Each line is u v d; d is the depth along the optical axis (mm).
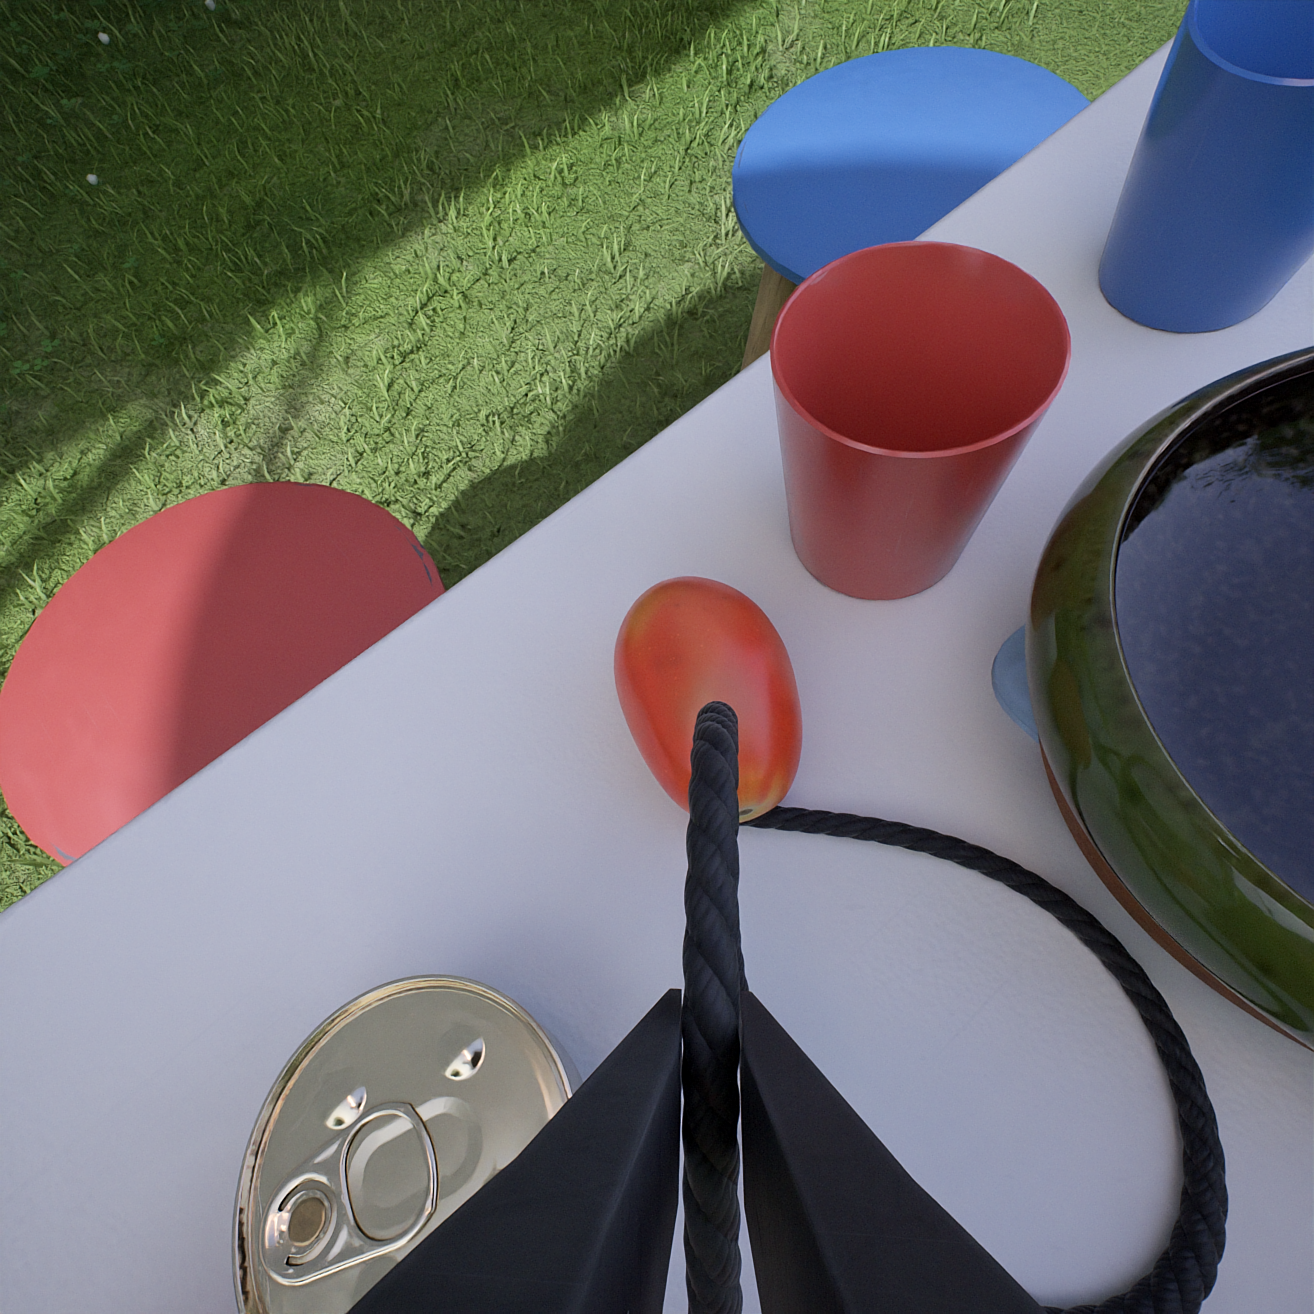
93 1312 230
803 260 690
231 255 1234
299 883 269
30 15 1503
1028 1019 232
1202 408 227
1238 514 263
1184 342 323
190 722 566
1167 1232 212
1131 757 193
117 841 282
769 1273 90
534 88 1329
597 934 252
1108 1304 204
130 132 1373
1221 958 187
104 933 269
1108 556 211
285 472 1051
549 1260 69
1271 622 252
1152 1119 221
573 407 1029
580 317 1114
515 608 304
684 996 107
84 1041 256
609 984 246
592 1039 241
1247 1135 219
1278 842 226
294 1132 206
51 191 1327
